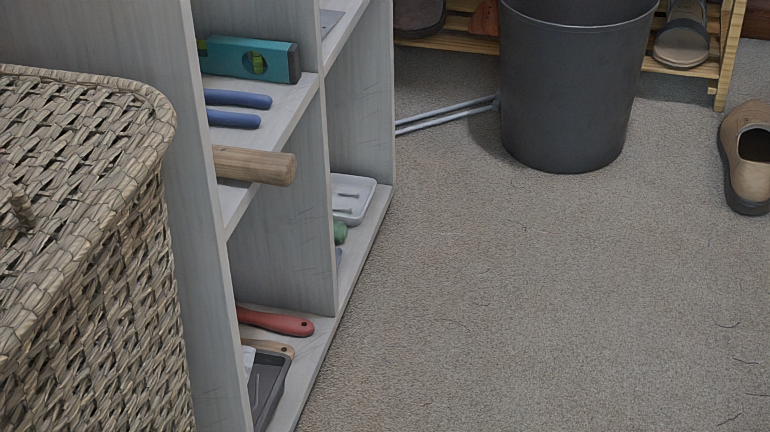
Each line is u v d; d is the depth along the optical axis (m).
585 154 1.590
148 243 0.696
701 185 1.589
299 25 1.070
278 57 1.066
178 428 0.807
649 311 1.371
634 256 1.459
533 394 1.259
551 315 1.368
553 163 1.604
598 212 1.540
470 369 1.294
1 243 0.581
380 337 1.342
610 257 1.459
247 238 1.274
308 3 1.052
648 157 1.650
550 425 1.221
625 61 1.497
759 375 1.277
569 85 1.503
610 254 1.464
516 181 1.606
